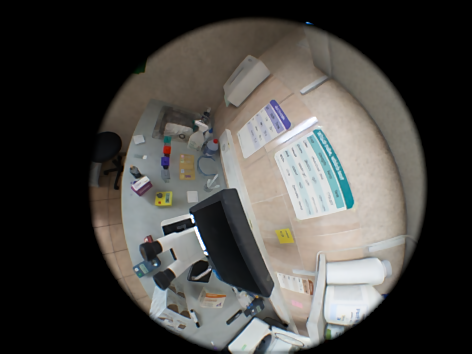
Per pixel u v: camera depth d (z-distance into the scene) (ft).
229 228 0.299
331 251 0.728
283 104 0.985
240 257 0.288
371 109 0.351
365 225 0.549
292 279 1.059
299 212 1.002
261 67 0.836
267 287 0.267
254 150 1.374
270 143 1.194
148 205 0.861
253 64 0.810
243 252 0.280
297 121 0.913
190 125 2.181
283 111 1.004
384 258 0.335
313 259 0.885
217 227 0.332
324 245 0.811
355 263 0.470
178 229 0.822
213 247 0.369
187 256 0.436
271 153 1.199
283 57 0.786
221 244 0.333
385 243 0.353
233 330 0.658
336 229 0.736
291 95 0.887
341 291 0.335
